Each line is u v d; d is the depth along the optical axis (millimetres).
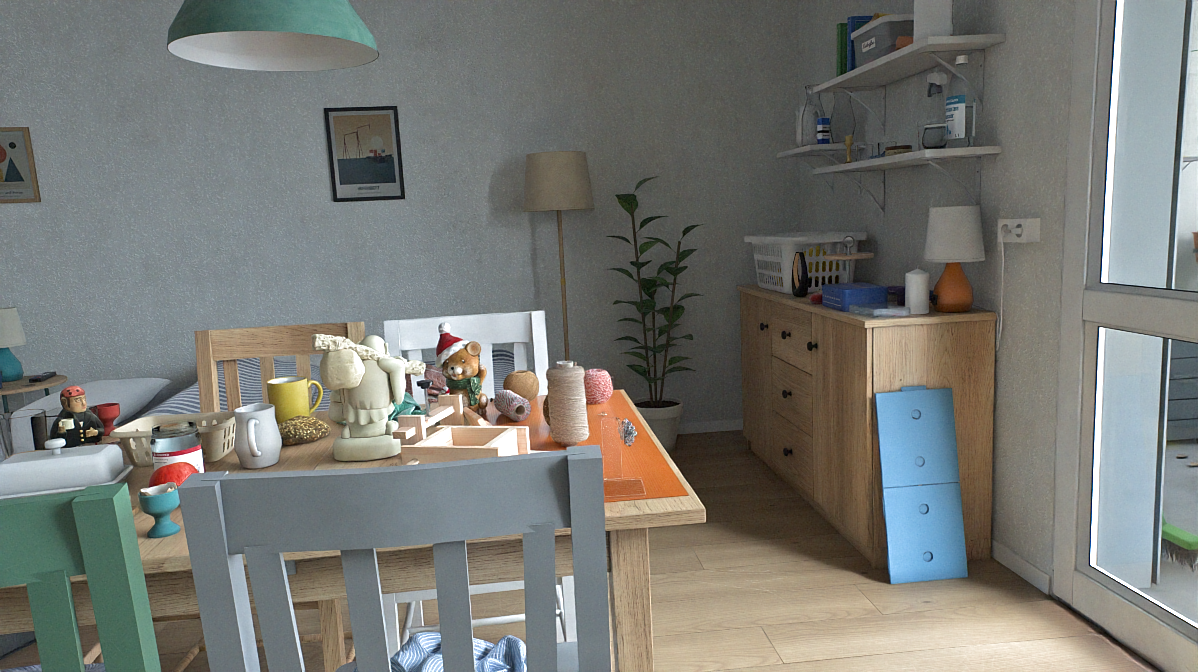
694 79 4030
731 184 4125
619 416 1640
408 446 1188
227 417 1548
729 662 2104
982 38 2411
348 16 1287
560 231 3857
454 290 4052
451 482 794
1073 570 2254
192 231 3881
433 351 4084
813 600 2412
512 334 2100
